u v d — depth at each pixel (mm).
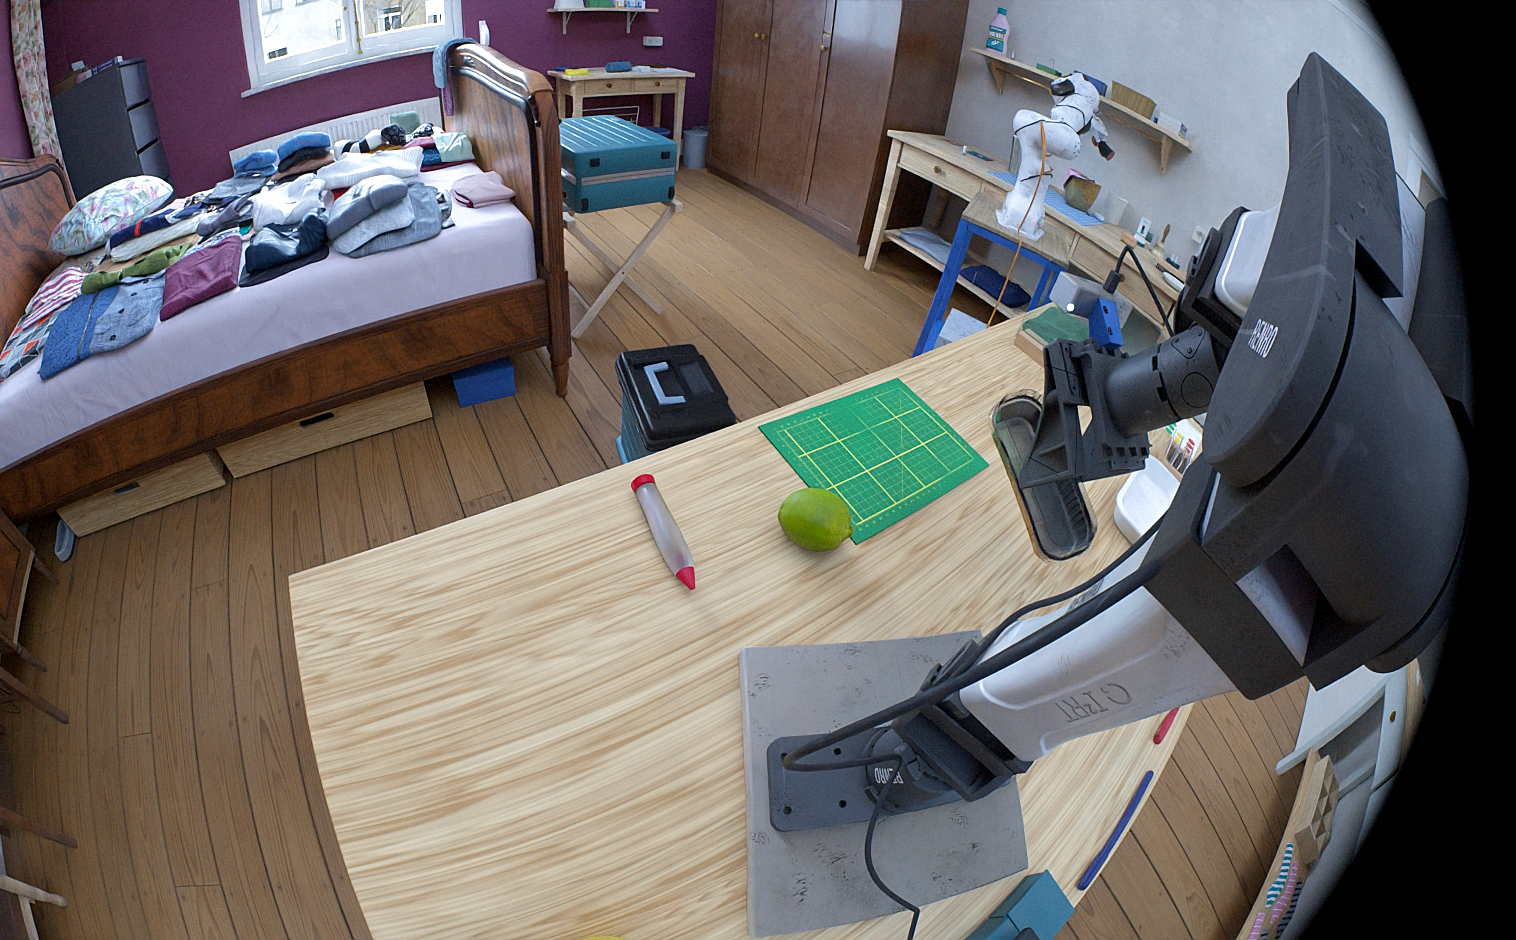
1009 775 193
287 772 853
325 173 1502
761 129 2958
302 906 629
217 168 2479
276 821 761
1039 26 1536
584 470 1548
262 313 1158
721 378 1871
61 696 789
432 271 1330
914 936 211
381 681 368
